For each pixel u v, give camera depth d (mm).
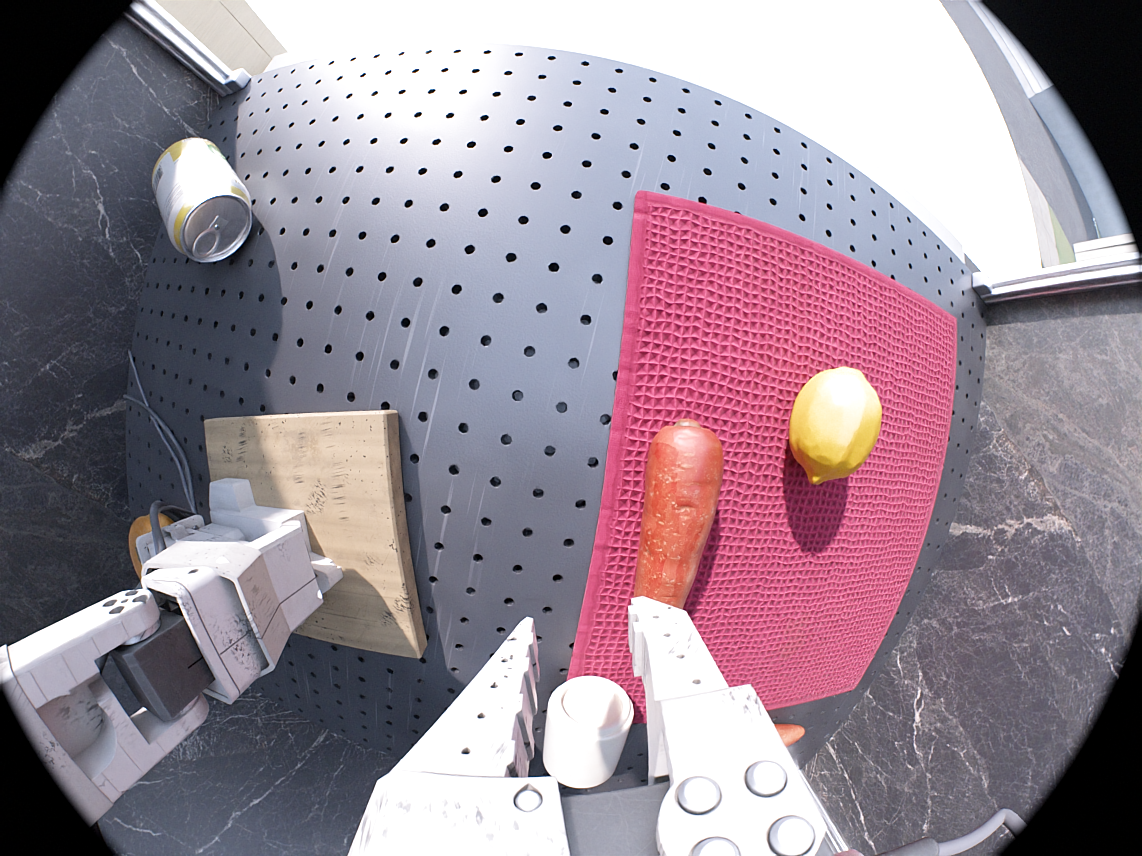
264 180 163
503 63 156
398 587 181
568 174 170
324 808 143
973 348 181
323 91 153
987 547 154
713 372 182
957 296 175
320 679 213
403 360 183
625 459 187
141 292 168
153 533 87
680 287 176
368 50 148
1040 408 117
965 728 99
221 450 170
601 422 200
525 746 60
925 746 125
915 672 180
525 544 196
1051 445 104
